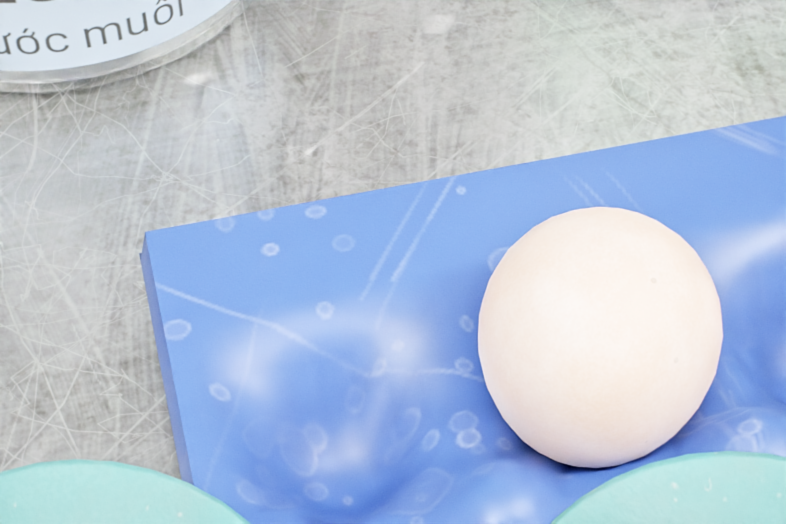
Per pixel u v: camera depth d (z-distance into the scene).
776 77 0.377
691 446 0.288
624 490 0.115
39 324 0.331
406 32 0.385
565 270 0.265
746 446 0.278
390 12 0.389
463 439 0.290
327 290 0.304
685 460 0.114
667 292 0.264
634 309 0.261
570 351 0.262
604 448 0.275
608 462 0.283
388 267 0.308
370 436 0.306
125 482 0.116
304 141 0.363
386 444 0.304
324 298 0.303
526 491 0.271
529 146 0.363
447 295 0.304
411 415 0.300
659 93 0.373
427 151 0.362
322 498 0.301
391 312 0.303
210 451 0.282
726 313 0.309
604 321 0.261
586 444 0.274
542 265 0.268
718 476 0.114
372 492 0.302
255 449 0.294
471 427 0.291
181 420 0.286
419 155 0.361
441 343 0.300
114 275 0.339
